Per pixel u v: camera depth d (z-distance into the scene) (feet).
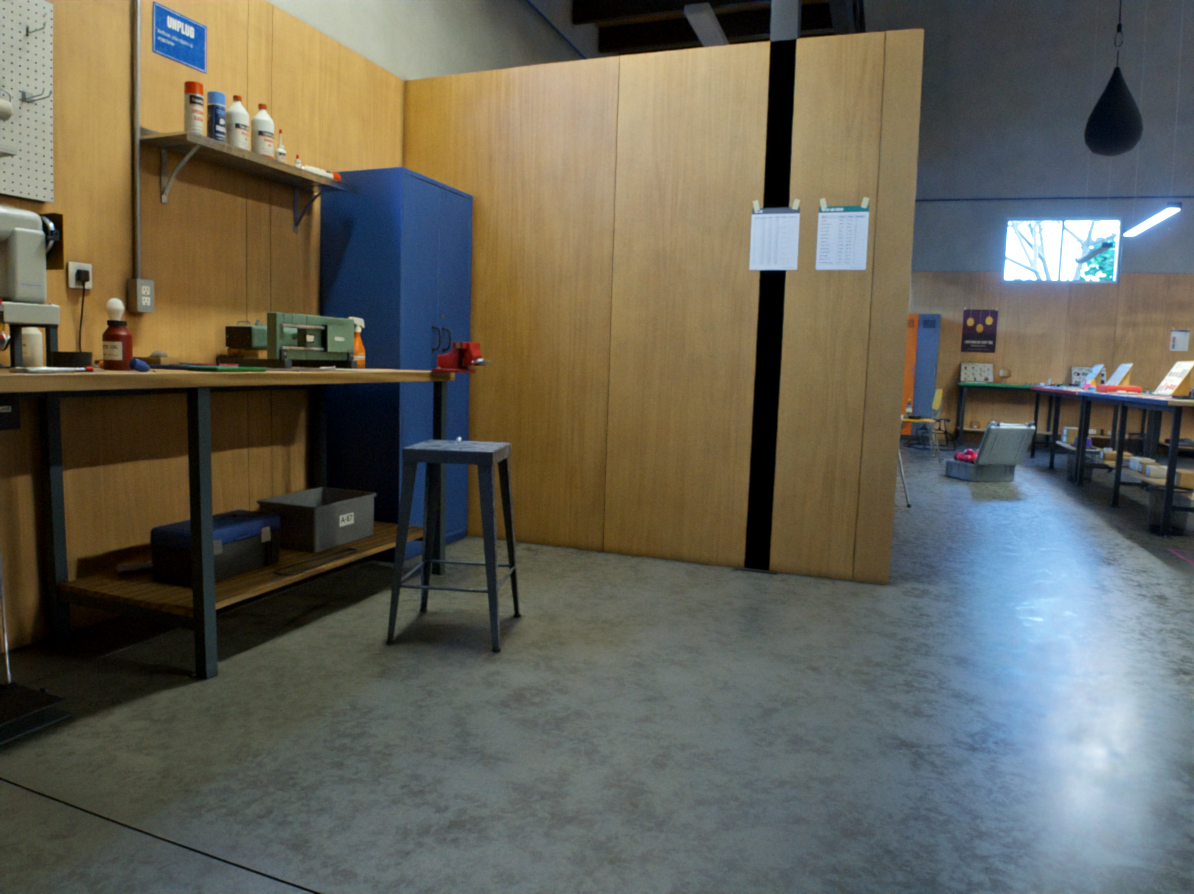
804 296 11.745
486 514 8.508
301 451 11.994
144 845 4.895
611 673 8.067
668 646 8.897
